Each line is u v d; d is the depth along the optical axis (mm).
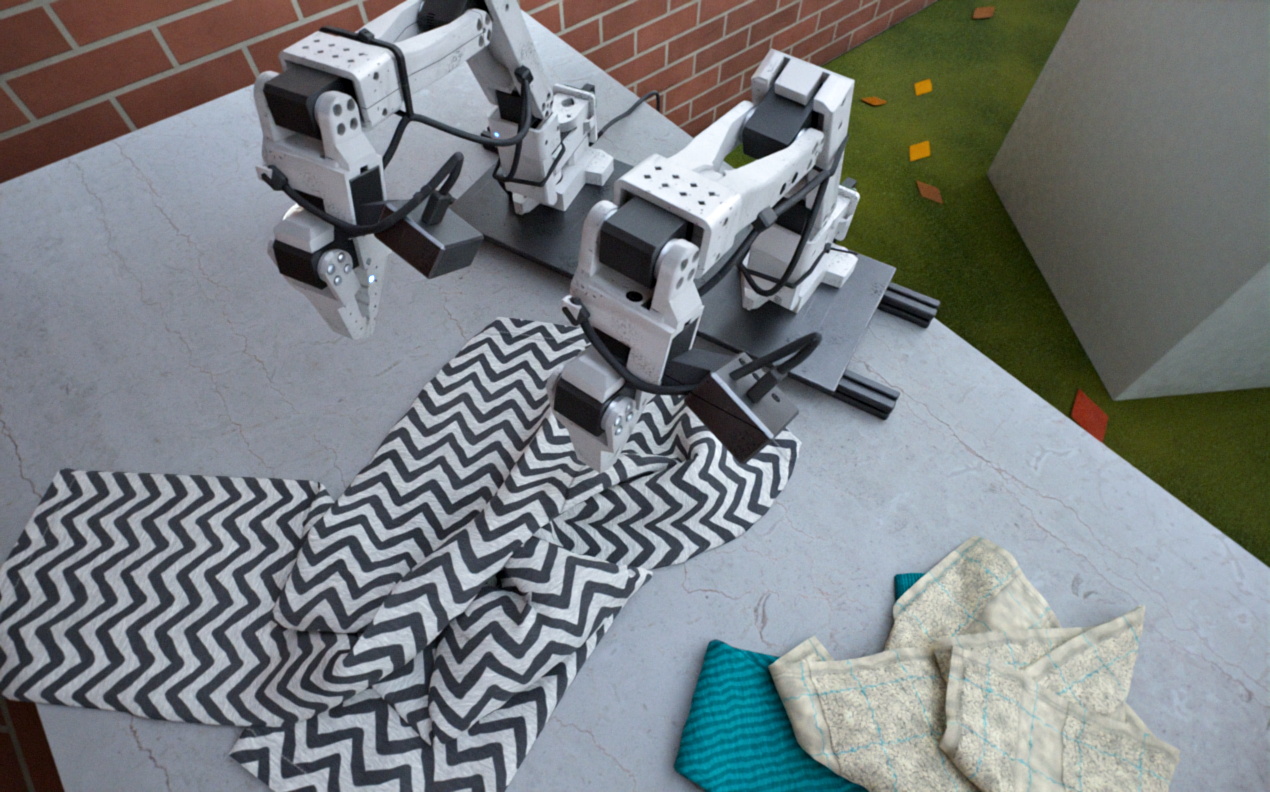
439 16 436
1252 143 1158
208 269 665
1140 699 462
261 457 556
